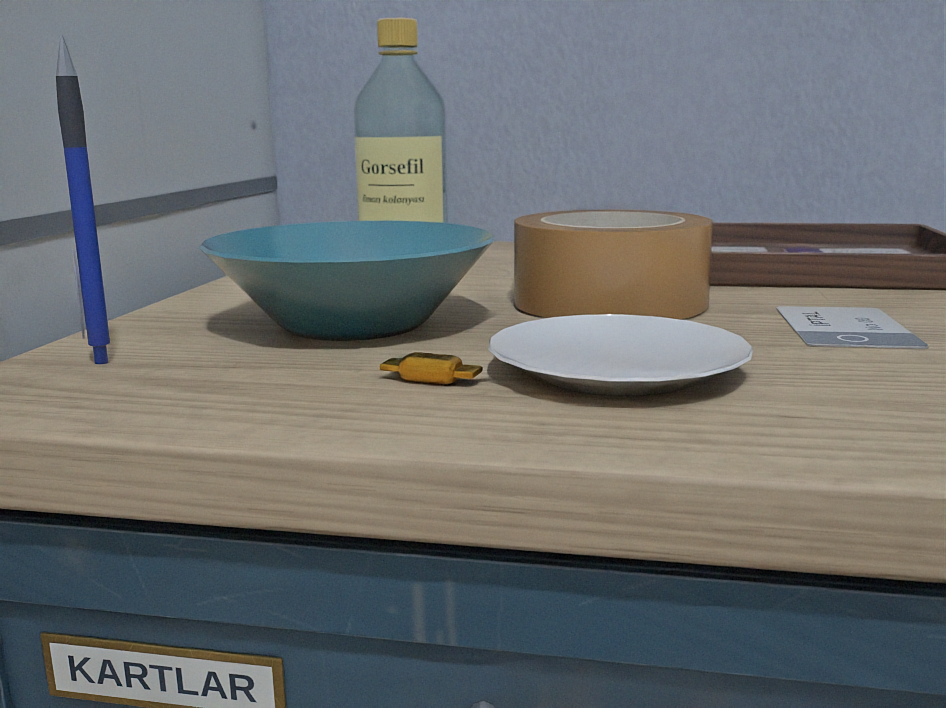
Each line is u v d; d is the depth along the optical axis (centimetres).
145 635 34.4
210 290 57.8
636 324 42.6
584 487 28.1
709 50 71.6
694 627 29.5
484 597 30.7
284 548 31.7
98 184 55.2
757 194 73.6
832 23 69.4
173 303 53.9
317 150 79.8
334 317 42.7
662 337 41.3
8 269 47.8
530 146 76.2
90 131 54.2
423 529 29.6
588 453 29.3
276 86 79.1
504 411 33.5
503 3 73.7
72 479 31.8
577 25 73.0
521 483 28.5
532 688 31.7
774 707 30.1
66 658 35.2
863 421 31.9
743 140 72.8
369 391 36.2
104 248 56.1
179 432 31.8
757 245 70.7
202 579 32.7
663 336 41.4
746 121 72.4
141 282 60.3
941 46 68.4
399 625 31.6
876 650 28.5
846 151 71.5
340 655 32.9
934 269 54.3
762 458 28.7
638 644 30.0
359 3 75.9
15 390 37.0
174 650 34.1
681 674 30.4
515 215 77.9
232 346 43.6
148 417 33.4
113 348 43.5
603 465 28.3
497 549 31.1
